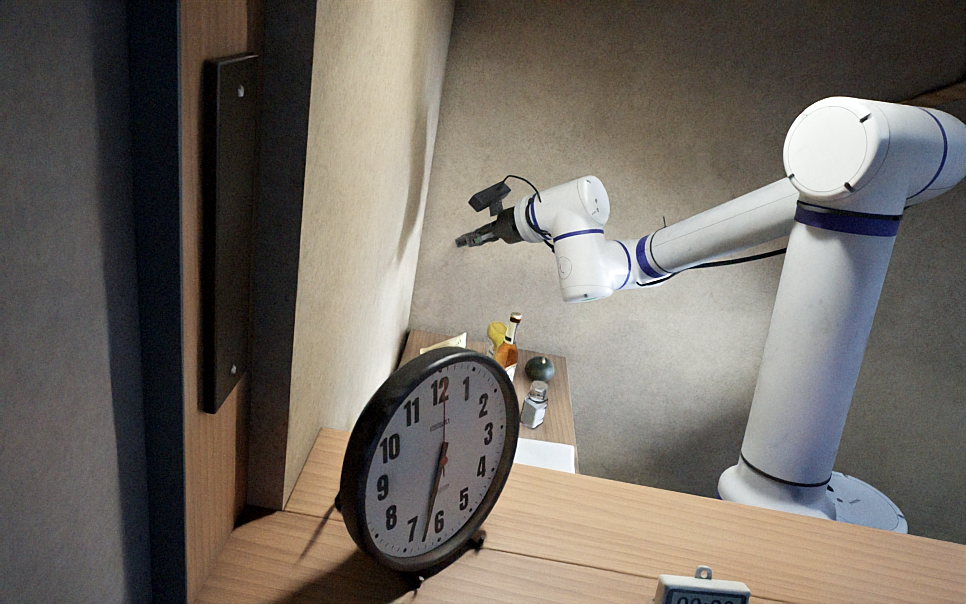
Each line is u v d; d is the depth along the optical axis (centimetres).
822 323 82.6
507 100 155.3
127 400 42.0
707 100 151.9
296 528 63.3
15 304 29.8
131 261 39.4
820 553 72.3
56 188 31.2
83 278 34.7
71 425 36.1
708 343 176.8
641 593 63.2
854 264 79.9
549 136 157.9
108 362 38.8
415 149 122.3
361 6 59.2
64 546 37.7
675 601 57.2
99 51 32.5
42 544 35.5
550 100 154.5
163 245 39.4
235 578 57.2
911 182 79.5
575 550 66.8
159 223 38.8
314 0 46.0
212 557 57.1
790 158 82.2
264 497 64.6
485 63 152.3
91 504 39.9
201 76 38.4
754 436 91.5
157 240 39.3
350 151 66.1
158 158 37.2
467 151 160.8
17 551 33.4
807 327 83.7
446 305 178.0
